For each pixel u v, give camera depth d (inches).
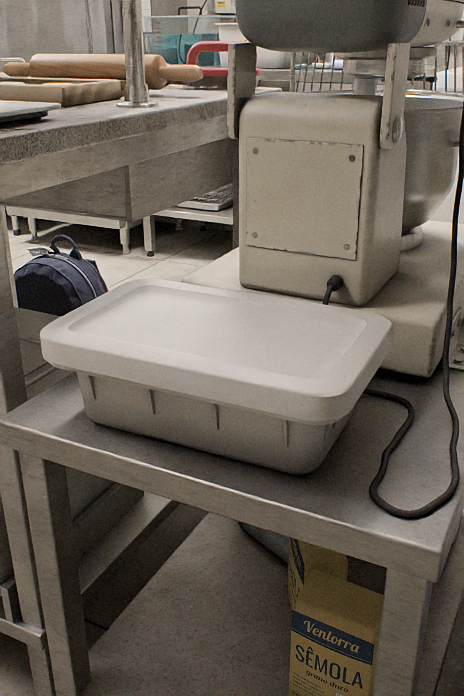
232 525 51.61
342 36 29.42
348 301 33.91
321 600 35.30
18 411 32.10
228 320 30.72
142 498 51.40
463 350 37.34
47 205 46.49
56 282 76.46
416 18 31.02
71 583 35.82
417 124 37.83
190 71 45.42
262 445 27.01
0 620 40.95
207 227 154.15
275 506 25.79
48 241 144.80
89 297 77.12
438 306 33.91
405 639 26.12
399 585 25.32
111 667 40.11
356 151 30.94
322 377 25.56
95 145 37.01
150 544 59.20
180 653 40.99
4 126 32.72
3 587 39.67
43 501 33.02
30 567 38.30
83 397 30.38
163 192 46.43
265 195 33.70
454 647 49.11
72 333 28.74
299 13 29.77
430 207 41.12
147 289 34.09
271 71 109.19
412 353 33.23
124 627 42.81
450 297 32.71
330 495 26.19
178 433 28.68
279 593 45.34
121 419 29.78
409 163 38.70
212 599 44.89
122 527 48.41
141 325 30.25
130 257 134.26
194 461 28.31
